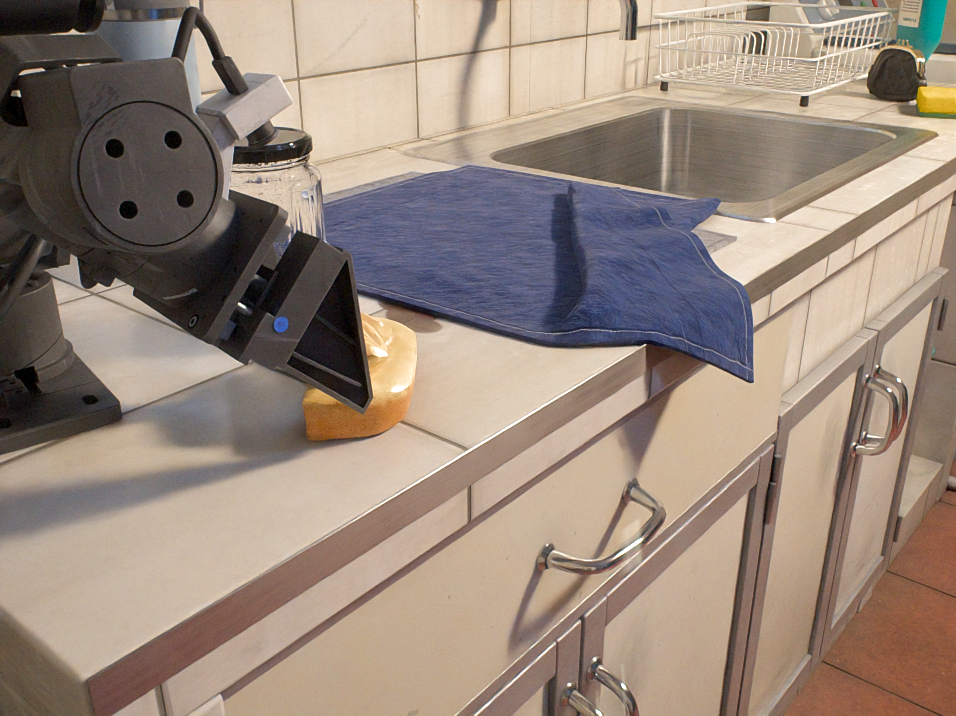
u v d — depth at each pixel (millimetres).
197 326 451
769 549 1054
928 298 1321
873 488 1394
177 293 460
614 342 653
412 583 544
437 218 914
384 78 1219
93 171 346
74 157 341
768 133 1424
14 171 390
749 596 1043
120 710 385
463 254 815
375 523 478
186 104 365
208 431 548
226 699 450
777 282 818
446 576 569
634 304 686
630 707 751
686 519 839
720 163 1485
